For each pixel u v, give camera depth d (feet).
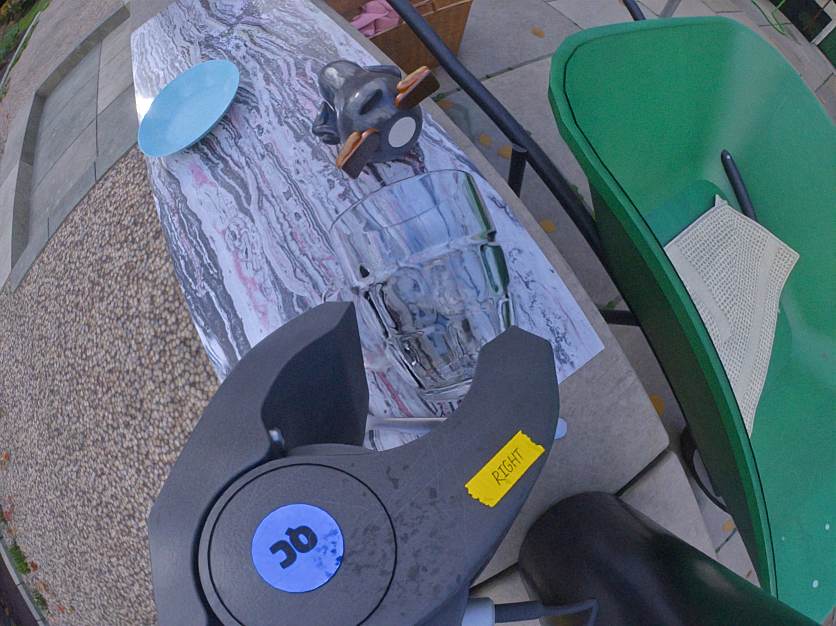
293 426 0.321
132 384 2.233
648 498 0.626
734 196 1.453
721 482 0.984
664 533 0.393
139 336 2.290
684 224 1.471
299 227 0.742
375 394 0.683
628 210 0.672
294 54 0.835
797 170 1.039
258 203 0.756
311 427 0.365
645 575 0.305
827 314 1.119
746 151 1.276
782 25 3.347
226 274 0.733
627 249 0.933
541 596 0.439
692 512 0.610
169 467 2.127
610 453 0.647
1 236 2.618
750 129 1.185
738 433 0.581
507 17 3.032
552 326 0.690
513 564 0.656
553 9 3.062
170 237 0.757
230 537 0.166
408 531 0.178
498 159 2.724
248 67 0.839
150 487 2.103
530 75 2.870
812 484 0.865
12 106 3.387
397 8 1.194
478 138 2.761
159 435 2.166
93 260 2.428
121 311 2.331
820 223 1.021
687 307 0.635
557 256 0.714
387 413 0.677
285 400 0.305
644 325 1.268
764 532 0.527
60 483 2.106
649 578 0.295
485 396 0.271
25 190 2.988
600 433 0.654
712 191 1.496
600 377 0.672
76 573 1.934
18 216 2.778
